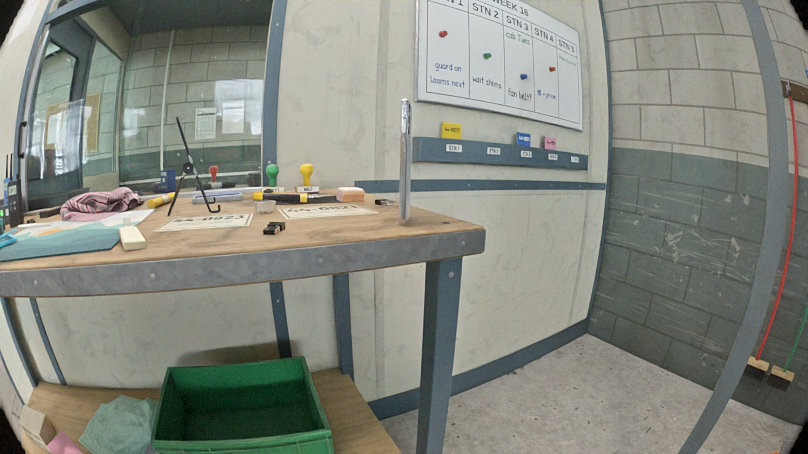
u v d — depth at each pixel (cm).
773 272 33.9
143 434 52.7
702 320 114.1
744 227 93.1
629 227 157.0
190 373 69.0
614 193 164.4
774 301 73.5
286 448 54.1
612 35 144.9
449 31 101.0
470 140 108.7
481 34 107.2
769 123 31.8
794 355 52.1
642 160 145.4
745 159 89.1
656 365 137.2
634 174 151.1
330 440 58.3
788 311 63.4
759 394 69.2
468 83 108.4
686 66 108.9
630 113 147.3
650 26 120.7
